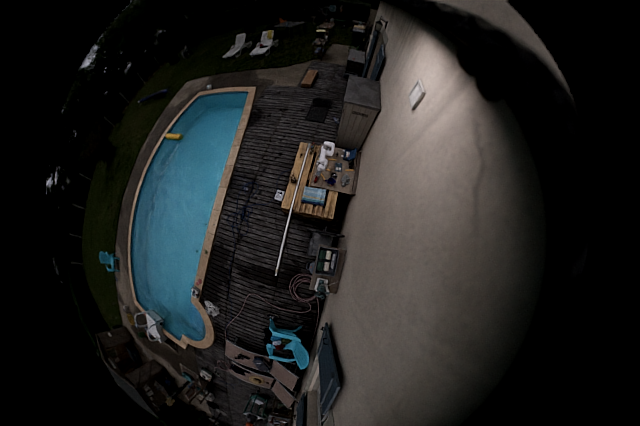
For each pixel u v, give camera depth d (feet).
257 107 12.087
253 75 13.520
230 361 6.590
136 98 14.743
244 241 9.289
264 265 8.976
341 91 12.938
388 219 3.368
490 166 0.915
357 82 5.837
